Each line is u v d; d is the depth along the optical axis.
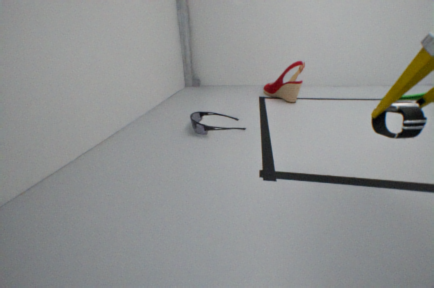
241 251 0.229
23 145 0.333
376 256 0.219
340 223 0.258
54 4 0.371
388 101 0.254
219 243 0.239
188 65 1.017
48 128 0.371
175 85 0.944
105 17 0.491
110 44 0.512
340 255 0.221
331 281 0.198
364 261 0.215
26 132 0.336
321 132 0.505
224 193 0.318
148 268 0.215
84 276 0.211
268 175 0.355
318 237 0.241
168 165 0.396
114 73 0.533
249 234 0.249
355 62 0.904
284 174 0.356
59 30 0.382
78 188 0.341
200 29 0.960
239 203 0.297
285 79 0.996
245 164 0.389
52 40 0.370
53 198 0.321
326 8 0.832
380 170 0.356
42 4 0.351
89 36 0.448
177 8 0.901
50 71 0.369
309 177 0.345
